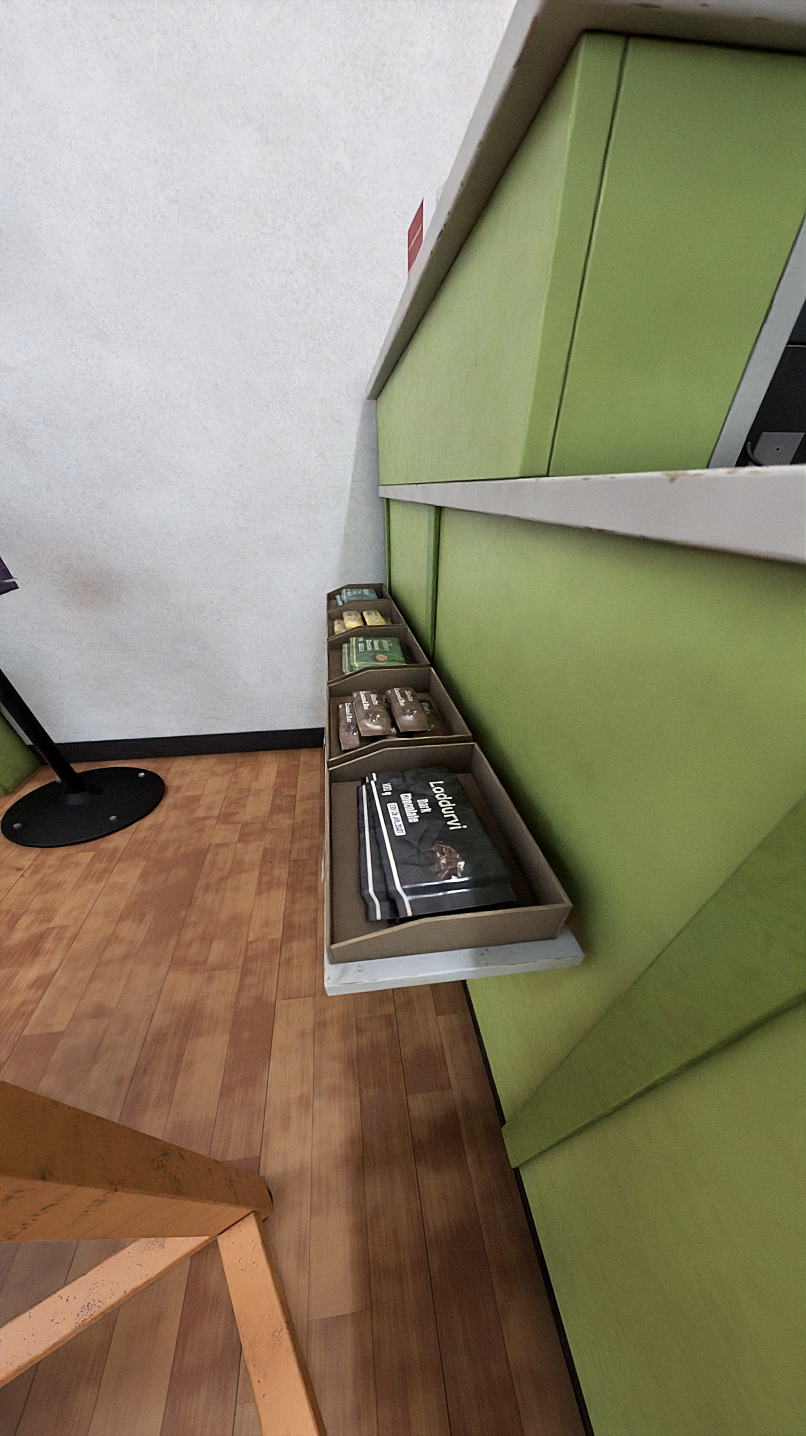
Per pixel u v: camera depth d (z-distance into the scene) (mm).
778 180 203
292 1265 505
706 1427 218
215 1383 438
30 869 1033
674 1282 231
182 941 867
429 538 579
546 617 292
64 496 953
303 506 1020
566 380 244
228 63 632
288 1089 653
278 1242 520
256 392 876
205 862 1050
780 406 389
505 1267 503
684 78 182
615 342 235
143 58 622
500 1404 428
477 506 347
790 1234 158
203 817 1194
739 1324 188
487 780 381
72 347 804
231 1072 672
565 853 303
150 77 632
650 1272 253
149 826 1163
